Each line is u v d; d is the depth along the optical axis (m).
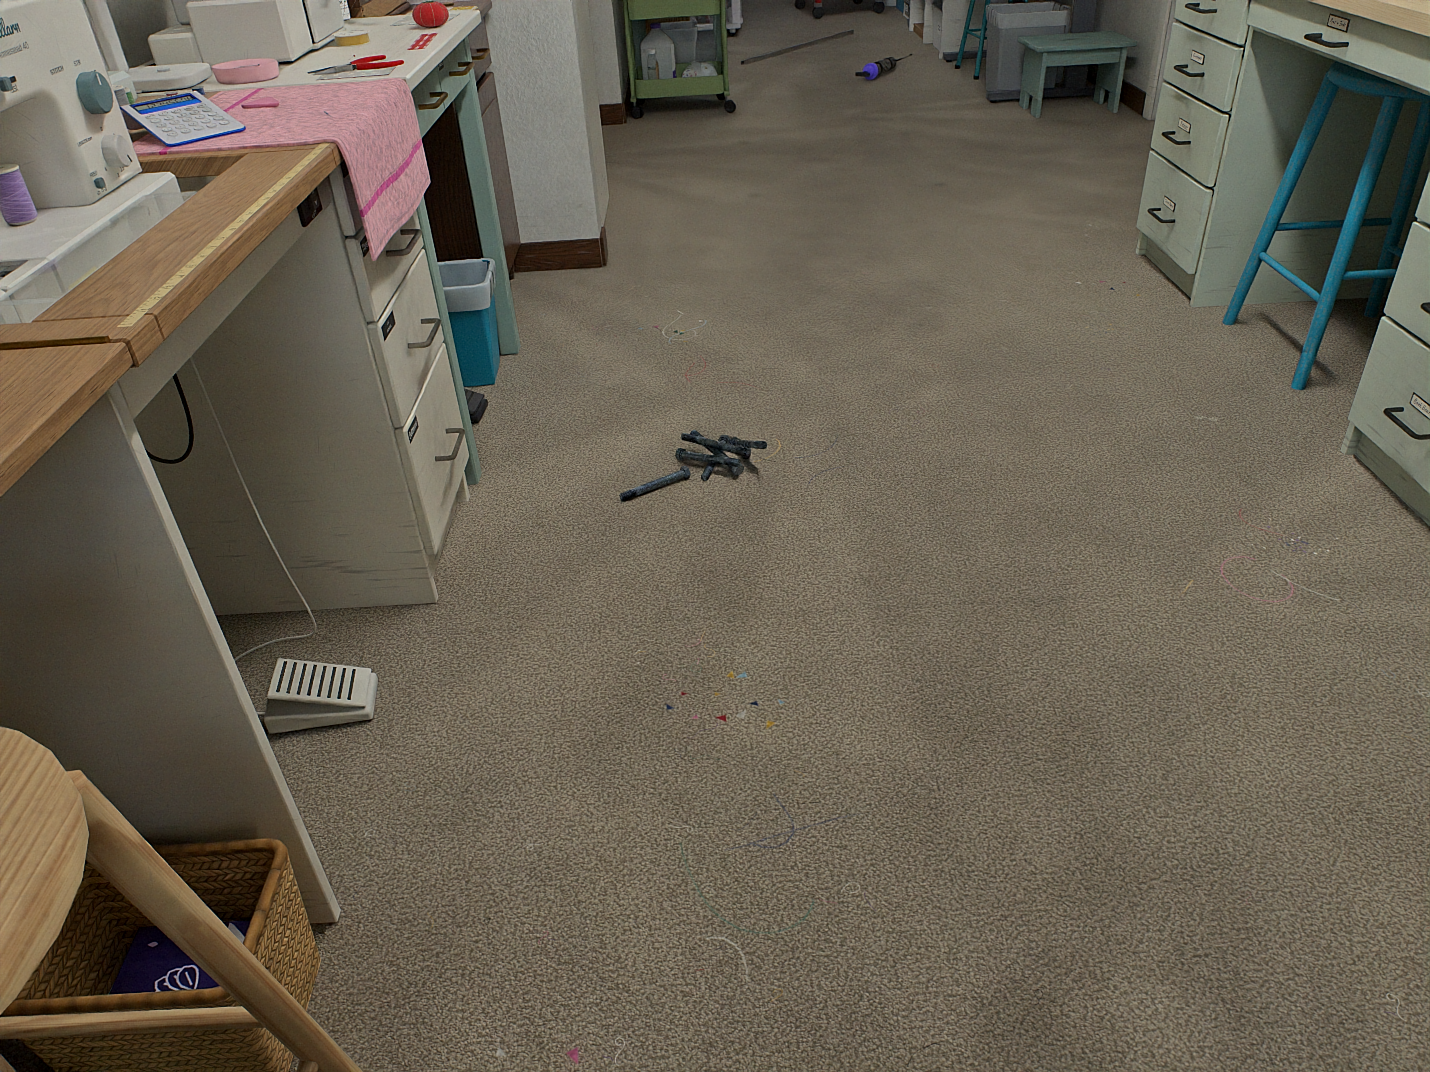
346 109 1.420
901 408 2.237
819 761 1.421
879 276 2.870
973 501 1.927
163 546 0.926
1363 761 1.370
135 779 1.097
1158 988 1.125
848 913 1.223
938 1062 1.072
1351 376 2.255
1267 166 2.398
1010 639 1.607
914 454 2.077
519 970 1.184
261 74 1.641
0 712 1.037
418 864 1.313
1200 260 2.537
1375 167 1.991
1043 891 1.234
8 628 0.975
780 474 2.041
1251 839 1.278
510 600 1.753
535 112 2.798
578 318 2.736
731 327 2.636
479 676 1.600
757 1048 1.095
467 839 1.342
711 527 1.901
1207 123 2.418
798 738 1.459
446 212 2.457
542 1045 1.109
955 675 1.547
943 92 4.659
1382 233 2.497
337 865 1.318
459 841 1.340
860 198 3.451
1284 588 1.673
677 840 1.324
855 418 2.211
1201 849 1.270
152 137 1.348
